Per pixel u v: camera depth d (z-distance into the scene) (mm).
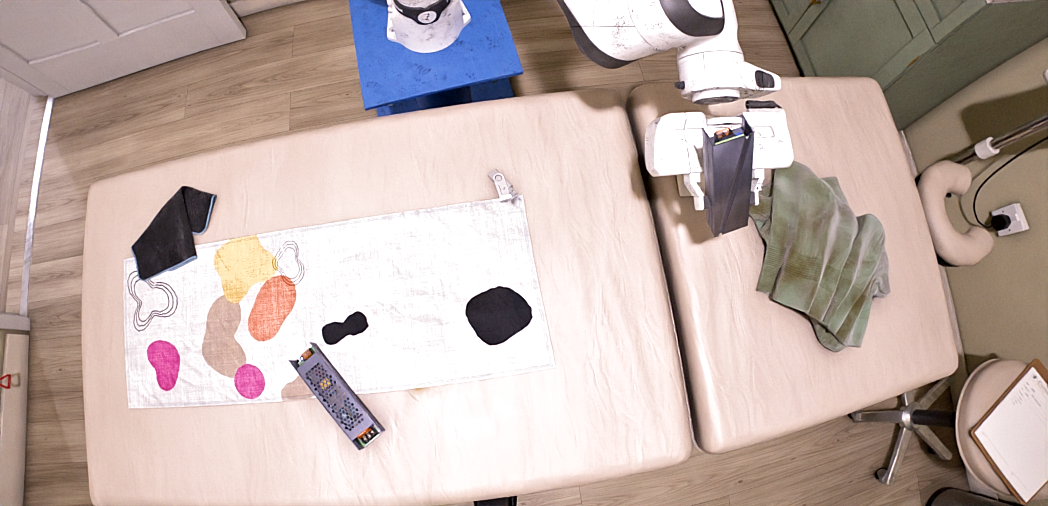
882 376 841
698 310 874
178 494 779
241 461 800
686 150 612
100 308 858
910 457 1425
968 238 927
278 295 870
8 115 1721
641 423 827
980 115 1250
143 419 810
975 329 1369
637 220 909
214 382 831
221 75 1743
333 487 796
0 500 1289
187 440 805
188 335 849
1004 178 1204
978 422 962
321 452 809
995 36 1001
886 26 1191
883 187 933
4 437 1333
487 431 823
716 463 1441
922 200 965
